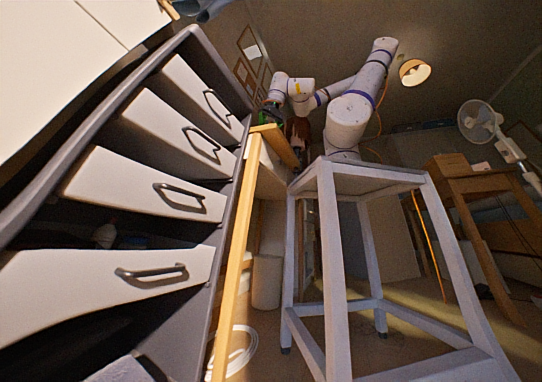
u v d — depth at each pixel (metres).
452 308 0.636
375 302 0.539
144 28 0.279
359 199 0.783
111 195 0.184
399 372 0.221
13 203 0.123
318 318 0.635
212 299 0.292
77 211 0.320
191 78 0.349
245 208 0.439
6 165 0.243
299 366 0.366
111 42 0.223
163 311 0.300
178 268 0.225
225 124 0.450
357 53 2.040
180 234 0.403
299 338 0.333
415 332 0.494
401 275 1.188
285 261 0.565
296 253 1.003
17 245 0.159
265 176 0.711
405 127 3.107
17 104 0.130
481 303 0.652
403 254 1.299
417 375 0.214
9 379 0.170
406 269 1.228
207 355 0.378
